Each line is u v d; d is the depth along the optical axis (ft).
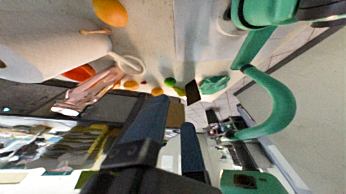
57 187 10.642
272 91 0.525
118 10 0.633
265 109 3.973
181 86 1.532
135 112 4.414
